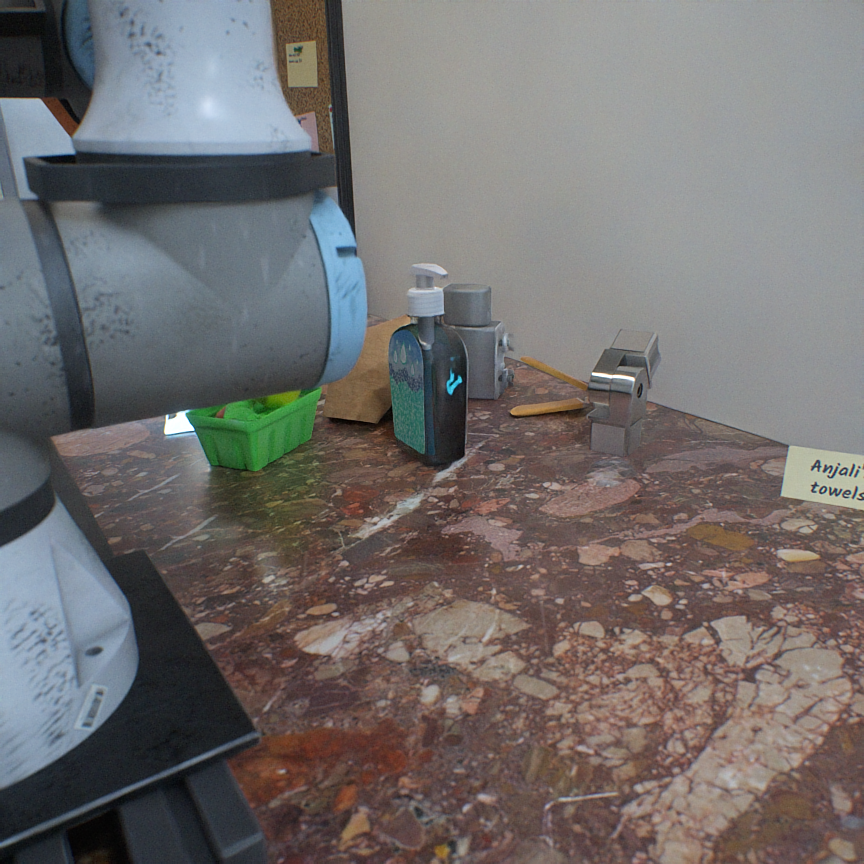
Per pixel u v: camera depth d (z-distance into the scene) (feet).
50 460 1.924
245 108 0.897
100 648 1.026
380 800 1.050
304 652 1.366
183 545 1.758
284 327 0.987
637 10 2.364
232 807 0.880
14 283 0.823
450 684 1.273
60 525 0.991
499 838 0.987
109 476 2.157
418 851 0.972
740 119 2.152
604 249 2.683
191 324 0.920
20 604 0.903
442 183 3.417
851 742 1.129
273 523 1.851
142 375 0.917
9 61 1.227
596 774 1.083
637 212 2.526
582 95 2.621
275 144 0.911
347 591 1.553
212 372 0.968
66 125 1.827
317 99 4.727
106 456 2.304
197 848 0.857
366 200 4.025
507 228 3.103
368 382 2.509
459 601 1.507
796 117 2.018
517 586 1.553
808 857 0.951
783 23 1.997
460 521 1.833
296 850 0.979
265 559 1.686
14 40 1.213
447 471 2.124
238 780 1.091
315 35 4.579
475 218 3.268
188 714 1.000
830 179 1.977
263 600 1.530
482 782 1.074
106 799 0.874
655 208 2.461
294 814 1.032
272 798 1.058
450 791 1.061
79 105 1.589
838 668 1.287
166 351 0.916
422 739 1.156
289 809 1.040
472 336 2.659
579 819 1.011
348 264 1.020
